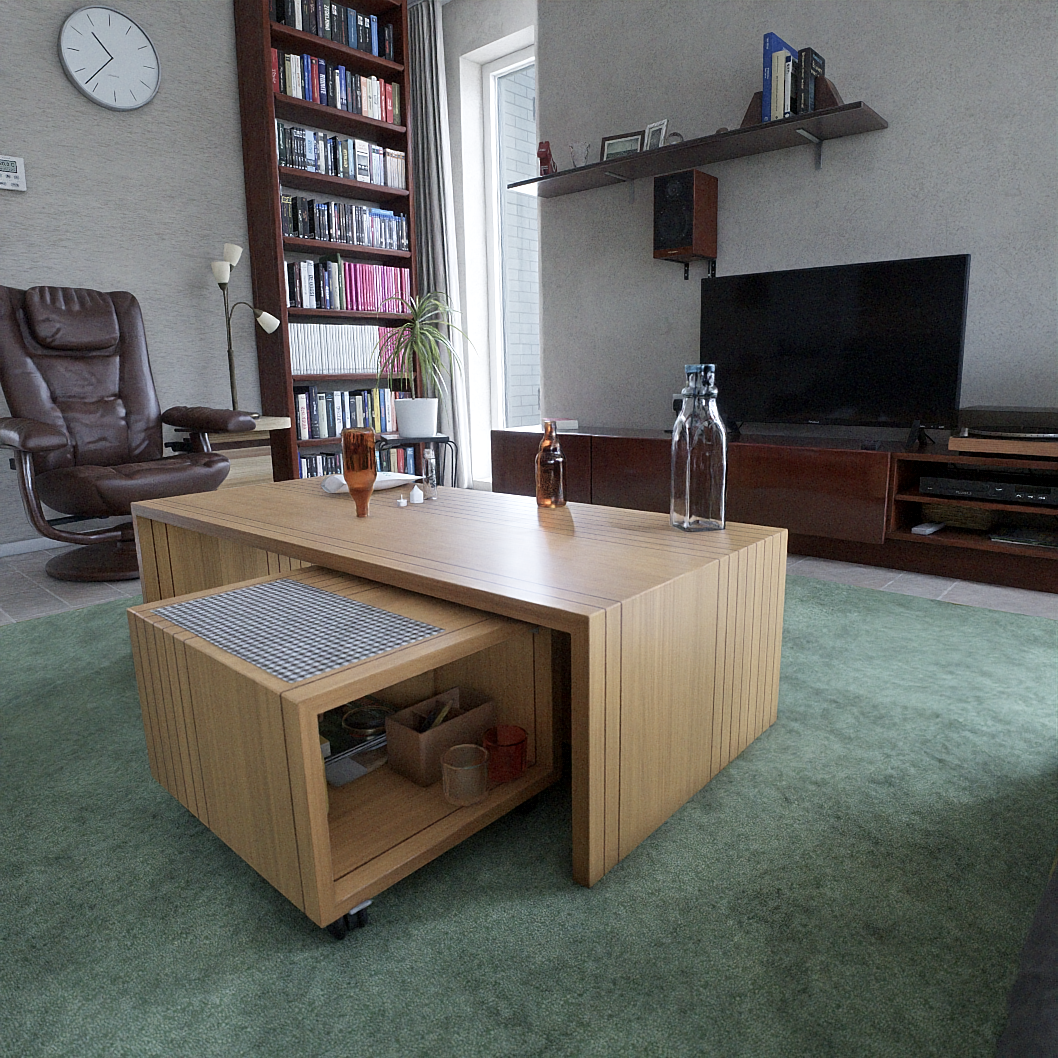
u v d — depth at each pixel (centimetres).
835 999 74.3
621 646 92.8
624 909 89.7
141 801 113.8
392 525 141.2
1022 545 214.7
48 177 280.5
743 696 124.9
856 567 246.6
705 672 112.3
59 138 281.3
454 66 383.7
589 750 90.1
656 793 105.0
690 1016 73.5
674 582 101.3
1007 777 114.9
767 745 129.0
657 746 103.4
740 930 85.5
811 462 247.3
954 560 230.0
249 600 108.3
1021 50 221.5
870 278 247.9
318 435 362.5
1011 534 221.7
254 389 358.1
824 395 265.4
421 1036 71.3
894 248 257.9
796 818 107.0
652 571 105.2
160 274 318.0
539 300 371.6
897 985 75.7
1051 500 205.8
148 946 83.5
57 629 195.5
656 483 290.5
